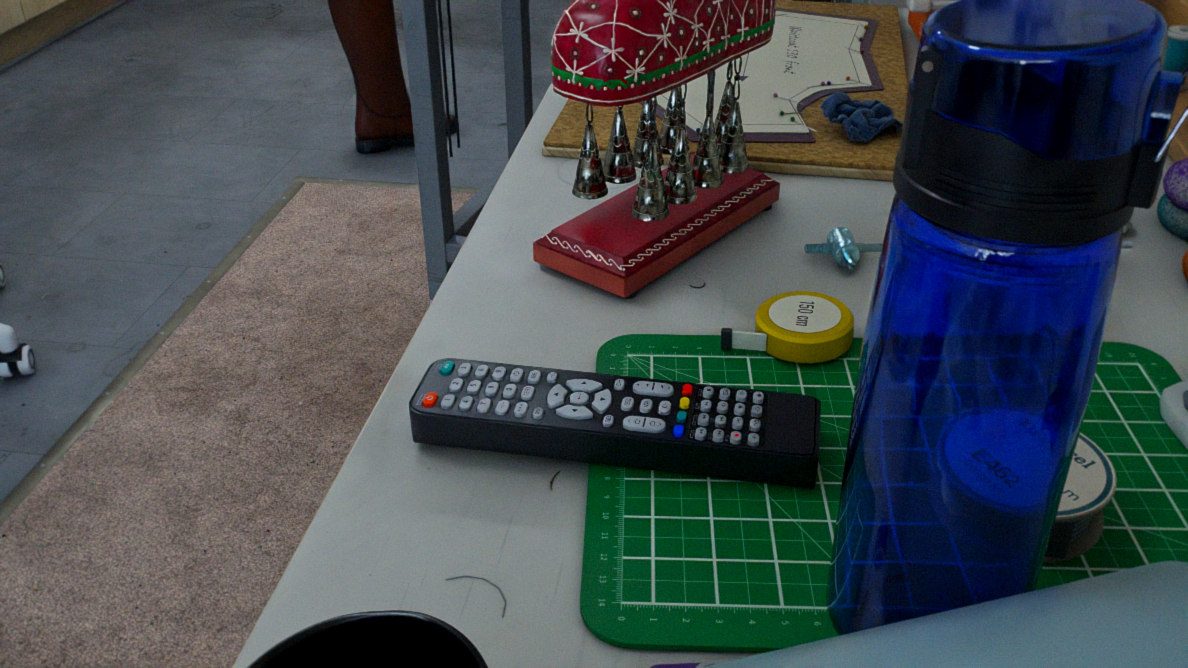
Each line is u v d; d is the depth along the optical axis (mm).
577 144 817
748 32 658
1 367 1880
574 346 608
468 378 539
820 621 434
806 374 578
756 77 927
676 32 603
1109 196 304
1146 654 326
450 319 632
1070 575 455
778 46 994
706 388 528
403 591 454
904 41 1049
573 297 652
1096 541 469
